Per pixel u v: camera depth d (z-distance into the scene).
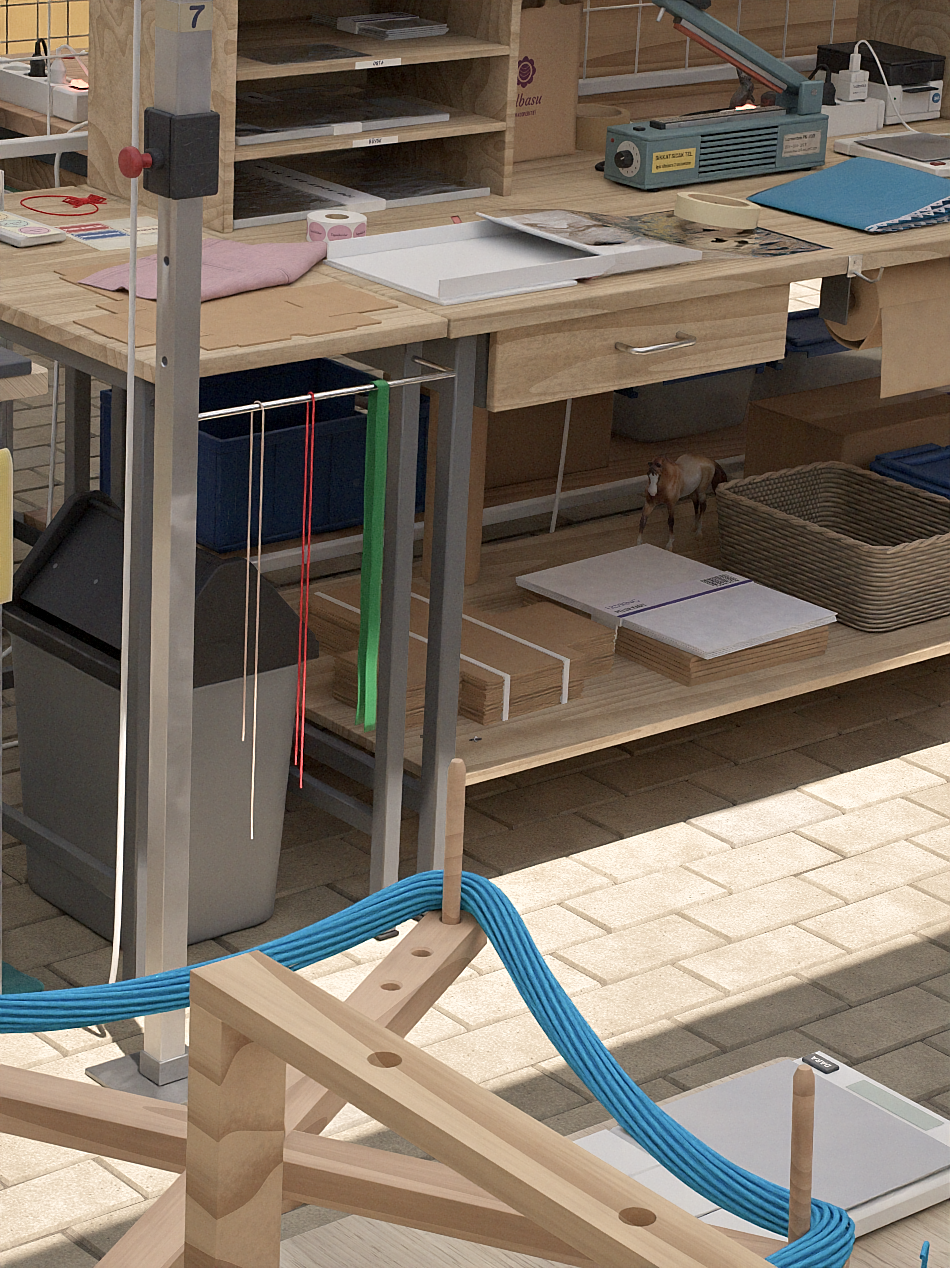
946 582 4.427
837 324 4.147
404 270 3.724
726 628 4.220
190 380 3.197
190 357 3.189
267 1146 1.200
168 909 3.381
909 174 4.221
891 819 4.238
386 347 3.813
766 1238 1.498
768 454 4.864
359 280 3.700
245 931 3.825
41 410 5.797
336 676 4.045
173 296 3.157
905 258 4.011
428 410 4.761
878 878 4.059
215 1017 1.170
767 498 4.617
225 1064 1.174
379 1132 3.387
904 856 4.127
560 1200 1.035
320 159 4.254
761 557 4.496
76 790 3.752
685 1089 3.518
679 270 3.822
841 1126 1.829
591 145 4.444
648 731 4.031
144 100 3.955
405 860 4.049
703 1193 1.585
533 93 4.340
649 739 4.459
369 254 3.788
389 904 1.800
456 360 3.627
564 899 3.961
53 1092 1.596
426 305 3.608
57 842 3.680
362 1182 1.532
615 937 3.860
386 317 3.550
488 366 3.677
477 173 4.178
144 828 3.537
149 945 3.411
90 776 3.720
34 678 3.767
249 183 4.097
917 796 4.316
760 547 4.492
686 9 4.190
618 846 4.113
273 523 4.639
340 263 3.740
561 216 3.932
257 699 3.711
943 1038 3.655
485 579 4.514
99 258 3.736
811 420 4.796
